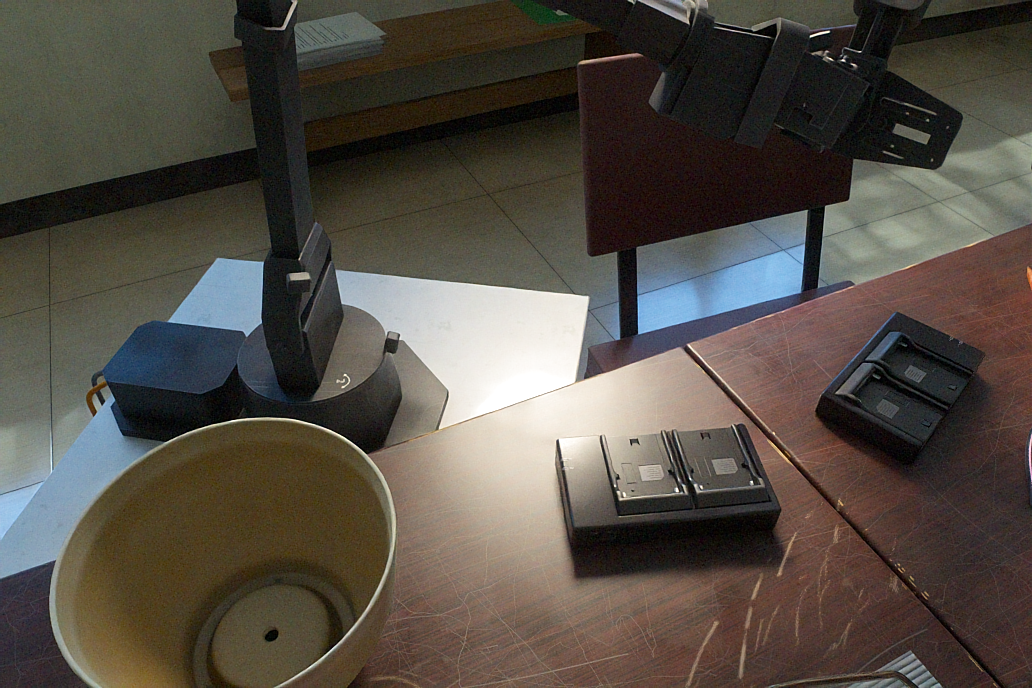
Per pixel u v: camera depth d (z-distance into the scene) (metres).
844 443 0.544
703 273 1.954
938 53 3.123
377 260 1.999
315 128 2.079
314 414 0.595
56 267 1.984
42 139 1.990
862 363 0.575
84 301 1.874
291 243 0.538
